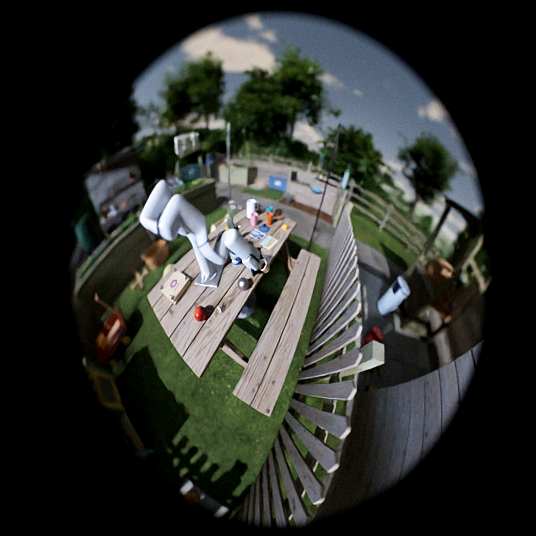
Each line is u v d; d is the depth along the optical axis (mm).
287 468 251
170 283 623
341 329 660
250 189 4294
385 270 2426
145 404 409
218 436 544
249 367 704
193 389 754
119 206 1303
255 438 610
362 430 500
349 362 402
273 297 1592
